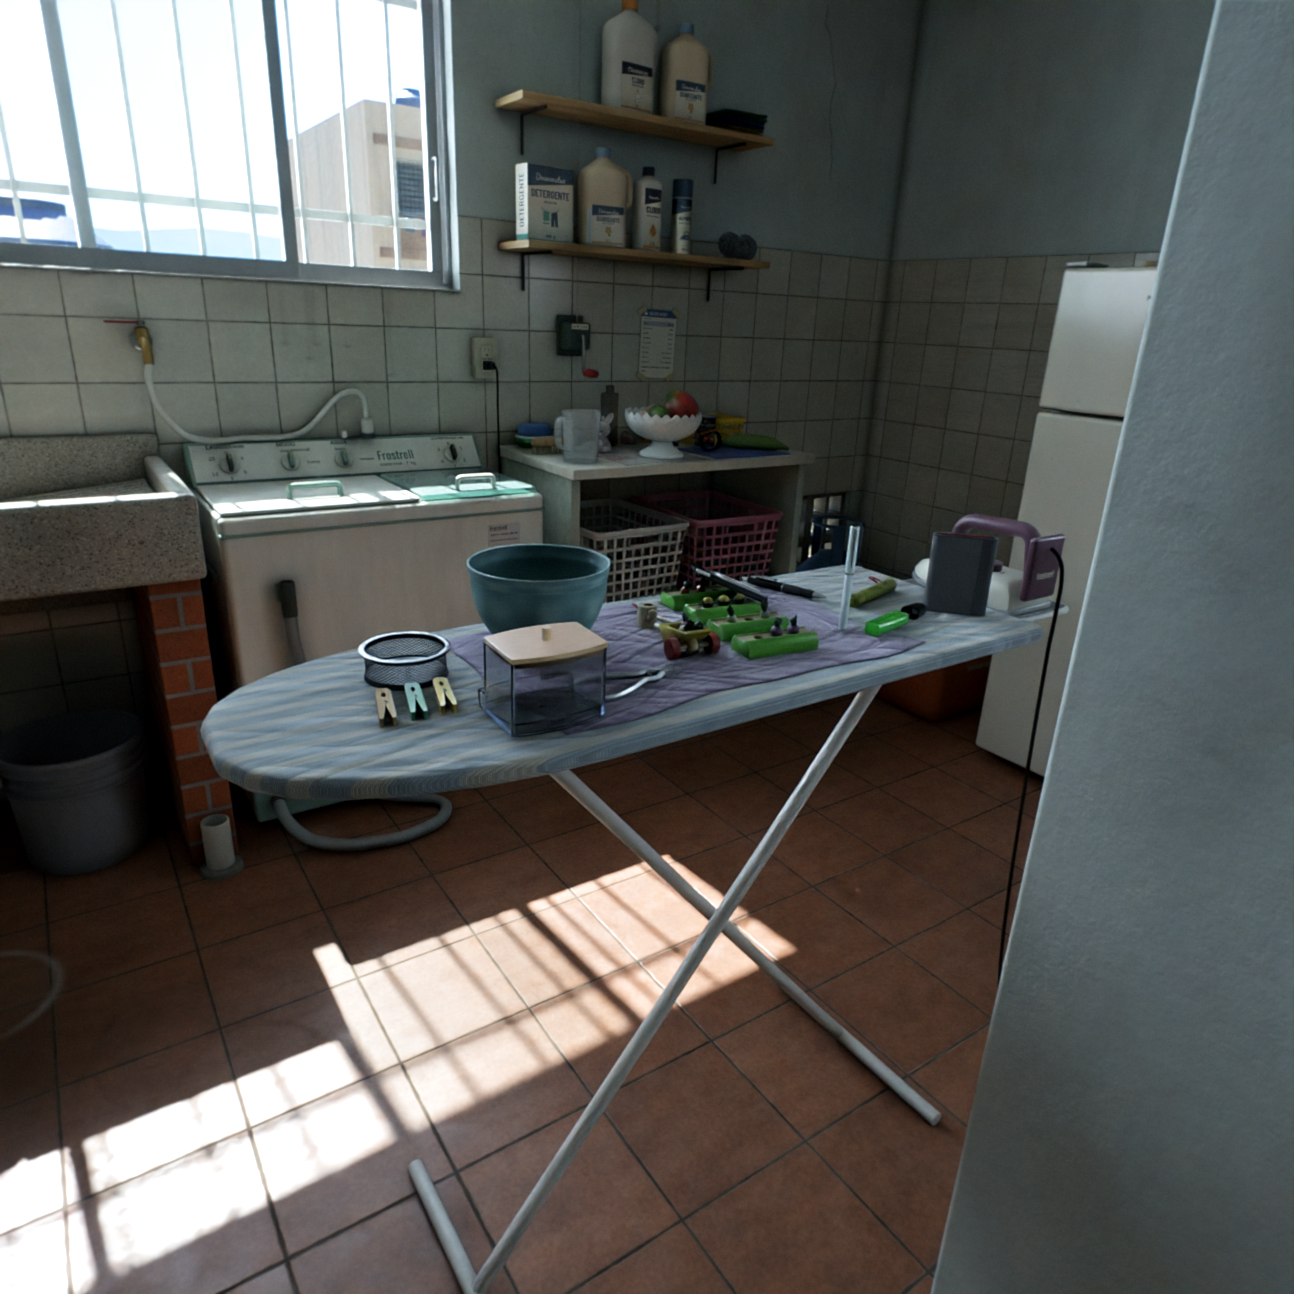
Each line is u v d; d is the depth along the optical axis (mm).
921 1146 1435
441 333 2547
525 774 781
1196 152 483
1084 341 2256
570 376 2819
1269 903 515
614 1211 1309
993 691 2655
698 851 2207
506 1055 1576
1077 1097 646
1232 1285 572
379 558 2152
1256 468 484
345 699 882
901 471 3563
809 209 3149
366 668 942
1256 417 480
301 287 2306
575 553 1065
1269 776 504
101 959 1763
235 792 2382
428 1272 1216
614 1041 1617
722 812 2387
